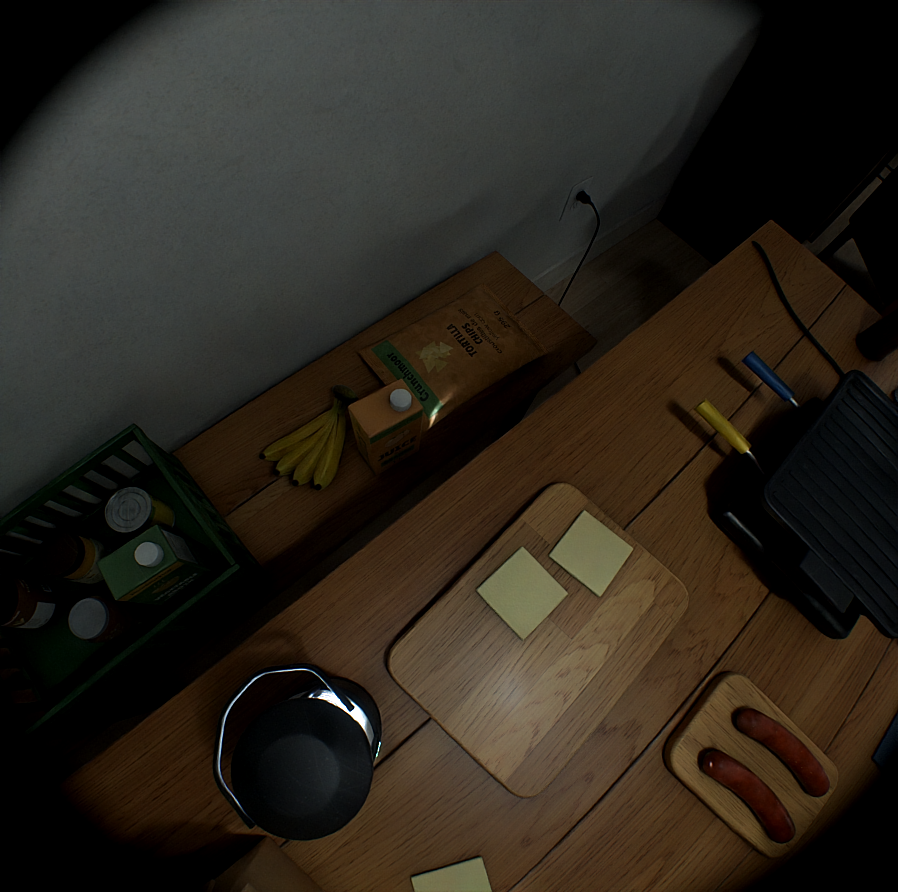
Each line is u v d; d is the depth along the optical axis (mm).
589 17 707
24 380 536
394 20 509
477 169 859
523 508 535
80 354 574
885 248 1389
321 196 663
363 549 499
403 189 770
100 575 687
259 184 576
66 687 646
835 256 1895
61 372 571
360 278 881
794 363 663
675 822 426
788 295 715
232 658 445
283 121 528
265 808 276
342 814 285
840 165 1209
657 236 1784
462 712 434
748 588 527
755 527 518
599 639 472
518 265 1328
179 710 421
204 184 523
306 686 398
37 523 741
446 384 863
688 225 1736
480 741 425
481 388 889
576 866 404
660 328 655
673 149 1419
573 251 1538
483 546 514
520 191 1023
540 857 405
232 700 344
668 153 1419
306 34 457
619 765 444
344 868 385
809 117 1188
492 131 799
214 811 391
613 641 473
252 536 778
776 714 458
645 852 413
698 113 1321
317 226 705
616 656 467
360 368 918
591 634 473
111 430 720
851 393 527
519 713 438
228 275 658
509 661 455
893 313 631
